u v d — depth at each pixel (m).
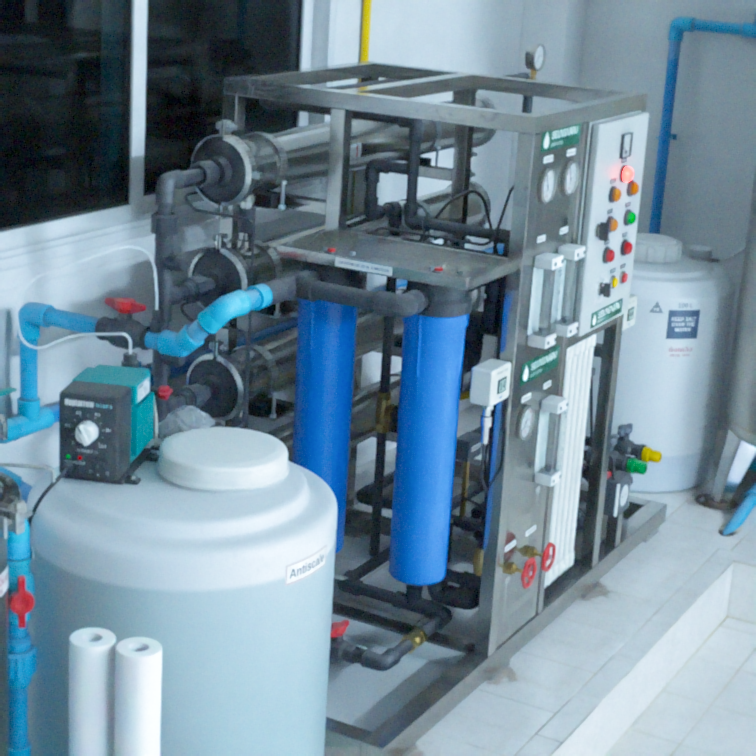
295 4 3.816
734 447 4.265
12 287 3.038
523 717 3.134
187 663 2.439
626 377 4.280
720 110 4.739
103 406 2.501
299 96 3.151
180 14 3.430
